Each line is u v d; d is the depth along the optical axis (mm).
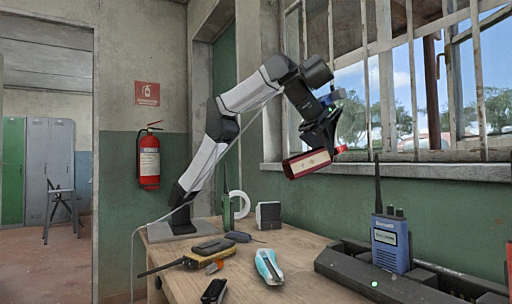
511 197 439
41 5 1707
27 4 1671
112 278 1826
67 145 4432
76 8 1804
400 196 603
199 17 1898
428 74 2475
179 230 784
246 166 1261
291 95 638
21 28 2590
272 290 457
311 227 863
